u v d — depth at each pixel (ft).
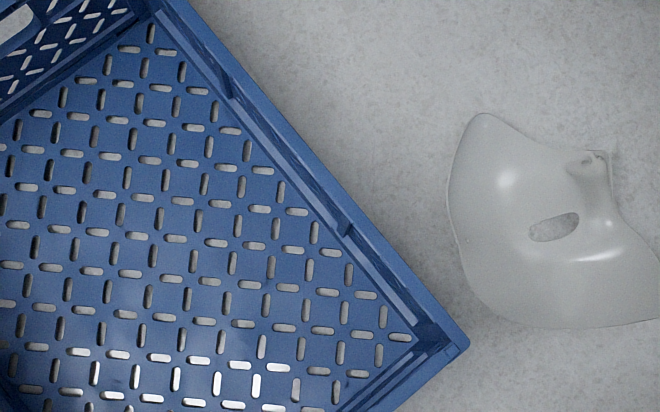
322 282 1.792
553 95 1.931
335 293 1.817
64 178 1.808
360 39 1.934
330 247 1.808
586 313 1.792
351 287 1.793
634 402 1.804
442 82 1.924
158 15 1.798
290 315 1.775
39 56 1.714
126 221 1.796
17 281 1.760
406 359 1.710
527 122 1.915
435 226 1.857
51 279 1.764
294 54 1.919
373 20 1.945
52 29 1.660
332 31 1.934
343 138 1.886
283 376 1.750
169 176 1.848
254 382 1.771
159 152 1.830
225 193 1.819
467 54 1.940
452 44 1.943
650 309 1.730
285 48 1.920
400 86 1.916
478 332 1.816
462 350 1.392
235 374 1.746
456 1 1.965
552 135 1.912
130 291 1.768
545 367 1.808
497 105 1.919
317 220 1.818
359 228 1.423
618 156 1.910
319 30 1.933
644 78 1.951
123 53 1.869
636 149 1.916
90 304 1.758
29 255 1.773
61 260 1.773
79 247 1.780
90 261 1.776
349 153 1.879
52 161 1.842
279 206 1.820
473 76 1.930
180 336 1.782
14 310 1.748
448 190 1.740
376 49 1.931
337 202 1.430
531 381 1.801
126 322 1.755
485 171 1.843
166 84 1.862
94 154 1.821
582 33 1.965
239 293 1.779
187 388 1.735
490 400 1.789
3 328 1.740
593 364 1.815
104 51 1.868
